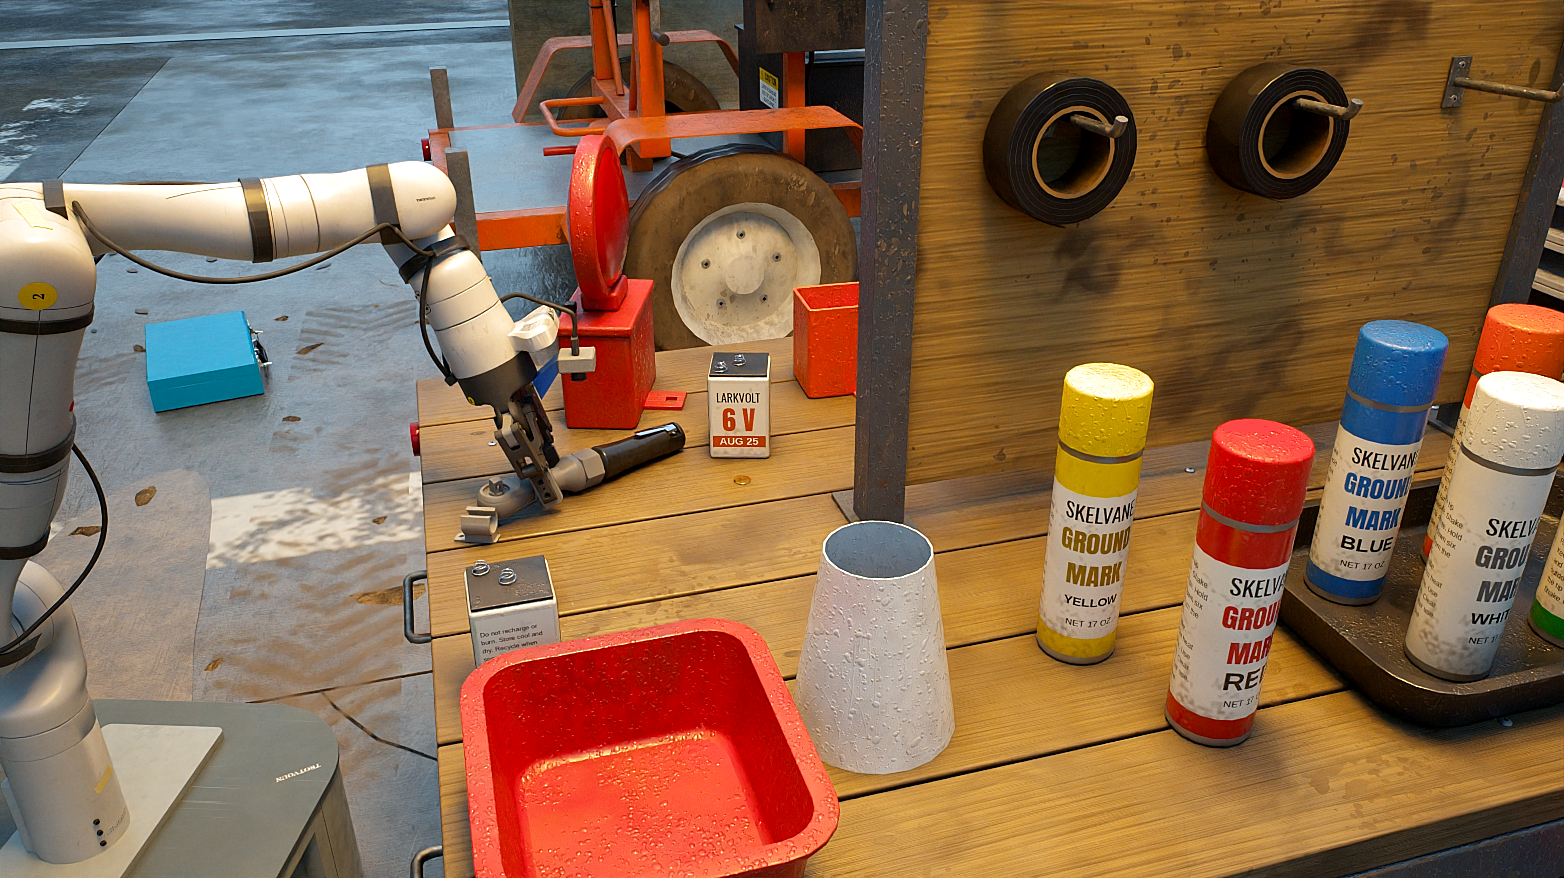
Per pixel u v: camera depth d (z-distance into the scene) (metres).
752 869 0.691
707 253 2.938
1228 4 1.061
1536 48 1.175
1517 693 0.922
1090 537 0.943
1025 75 1.036
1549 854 0.903
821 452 1.343
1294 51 1.100
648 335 1.462
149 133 5.705
